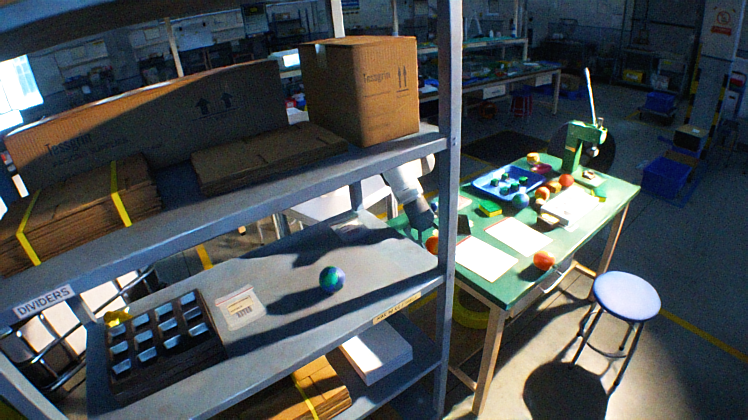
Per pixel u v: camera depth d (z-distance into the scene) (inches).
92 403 24.60
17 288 15.13
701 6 195.74
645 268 81.96
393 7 142.90
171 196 23.12
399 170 41.54
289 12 286.87
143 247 17.83
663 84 238.47
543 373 61.45
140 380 24.66
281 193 21.97
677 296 72.32
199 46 115.86
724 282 73.28
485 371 48.33
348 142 29.05
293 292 35.93
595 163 122.28
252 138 29.11
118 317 31.50
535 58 334.36
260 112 31.53
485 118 195.99
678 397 51.88
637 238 92.83
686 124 131.11
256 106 31.07
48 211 17.75
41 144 21.38
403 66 26.31
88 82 226.69
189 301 32.68
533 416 54.55
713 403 48.99
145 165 22.45
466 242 48.76
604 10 270.95
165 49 252.73
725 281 73.50
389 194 68.83
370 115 26.54
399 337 45.50
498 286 40.99
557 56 328.82
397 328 49.77
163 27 244.56
